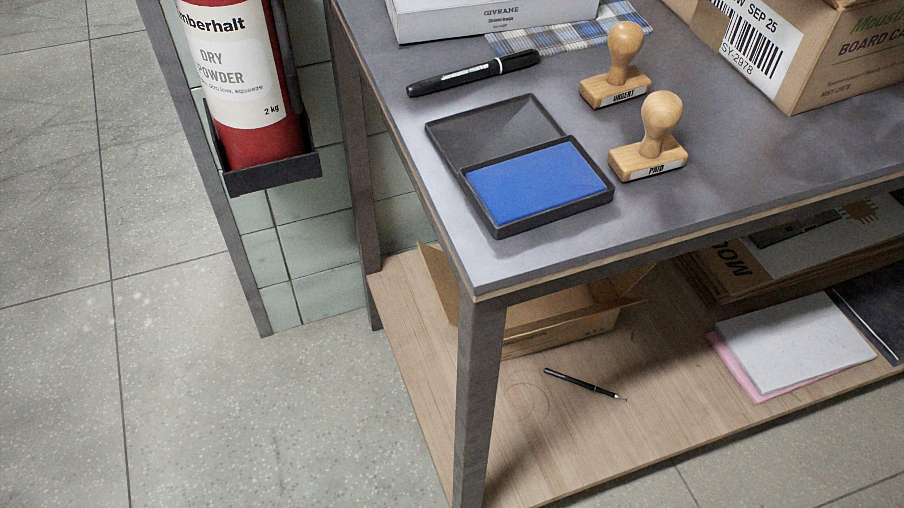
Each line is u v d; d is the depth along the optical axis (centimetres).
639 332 122.9
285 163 94.4
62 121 182.9
